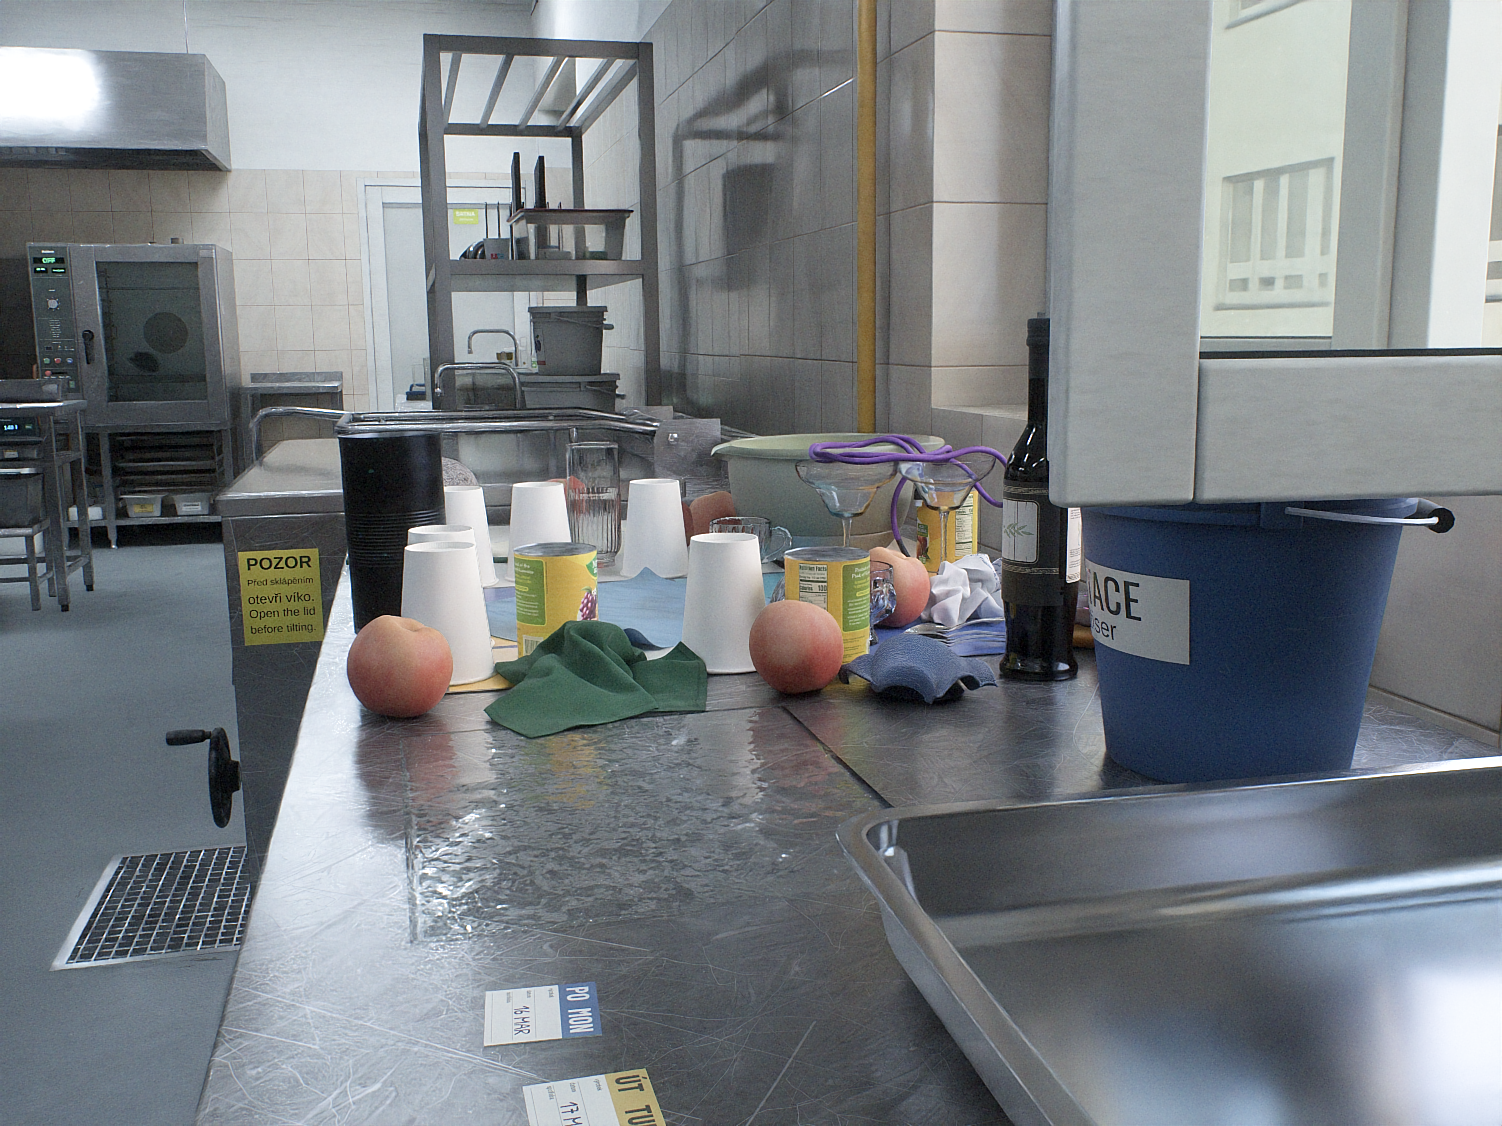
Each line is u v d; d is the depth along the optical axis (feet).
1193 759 2.974
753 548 4.052
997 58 7.397
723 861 2.612
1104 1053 1.882
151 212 26.646
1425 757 3.191
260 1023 2.016
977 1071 1.787
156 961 8.532
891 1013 2.025
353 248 27.640
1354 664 2.928
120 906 9.379
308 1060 1.912
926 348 7.642
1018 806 2.270
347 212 27.505
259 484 7.574
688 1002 2.065
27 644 17.403
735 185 11.759
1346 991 2.049
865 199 7.931
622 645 3.914
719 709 3.660
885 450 5.581
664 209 14.954
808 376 9.918
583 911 2.393
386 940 2.287
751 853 2.650
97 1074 7.231
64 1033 7.661
